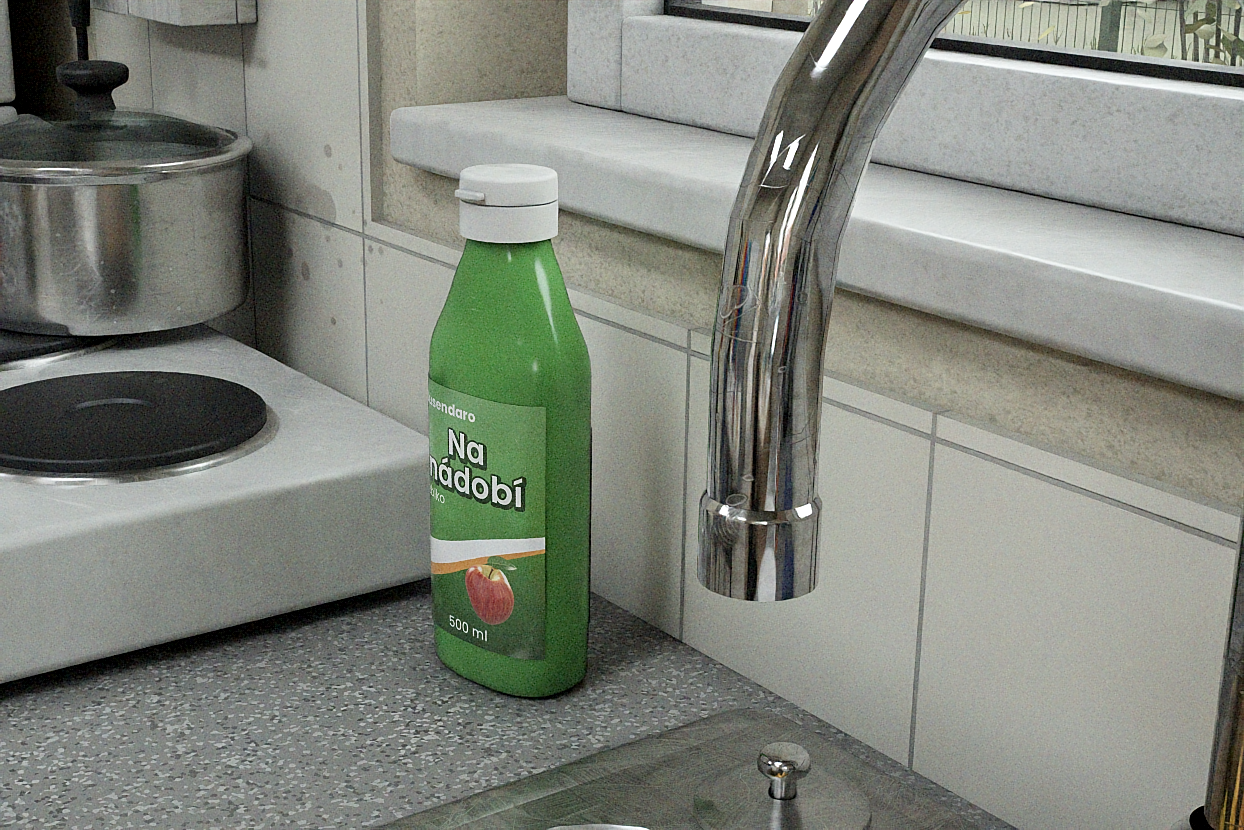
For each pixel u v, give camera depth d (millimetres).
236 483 820
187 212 1027
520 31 1003
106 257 1009
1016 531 661
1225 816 512
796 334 352
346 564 855
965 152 762
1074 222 685
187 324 1046
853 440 724
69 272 1008
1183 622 606
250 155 1137
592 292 865
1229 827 512
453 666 801
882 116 351
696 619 831
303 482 831
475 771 721
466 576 780
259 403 905
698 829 676
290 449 868
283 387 968
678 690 794
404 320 1010
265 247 1141
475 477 762
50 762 723
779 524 361
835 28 349
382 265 1020
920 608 709
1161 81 699
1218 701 511
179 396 914
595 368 864
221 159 1036
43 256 1006
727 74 878
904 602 716
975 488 674
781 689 788
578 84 981
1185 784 617
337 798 699
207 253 1045
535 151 855
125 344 1046
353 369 1070
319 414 922
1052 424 649
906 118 786
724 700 785
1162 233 667
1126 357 592
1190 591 602
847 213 353
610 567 882
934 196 733
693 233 767
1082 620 642
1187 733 612
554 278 747
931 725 715
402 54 979
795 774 673
